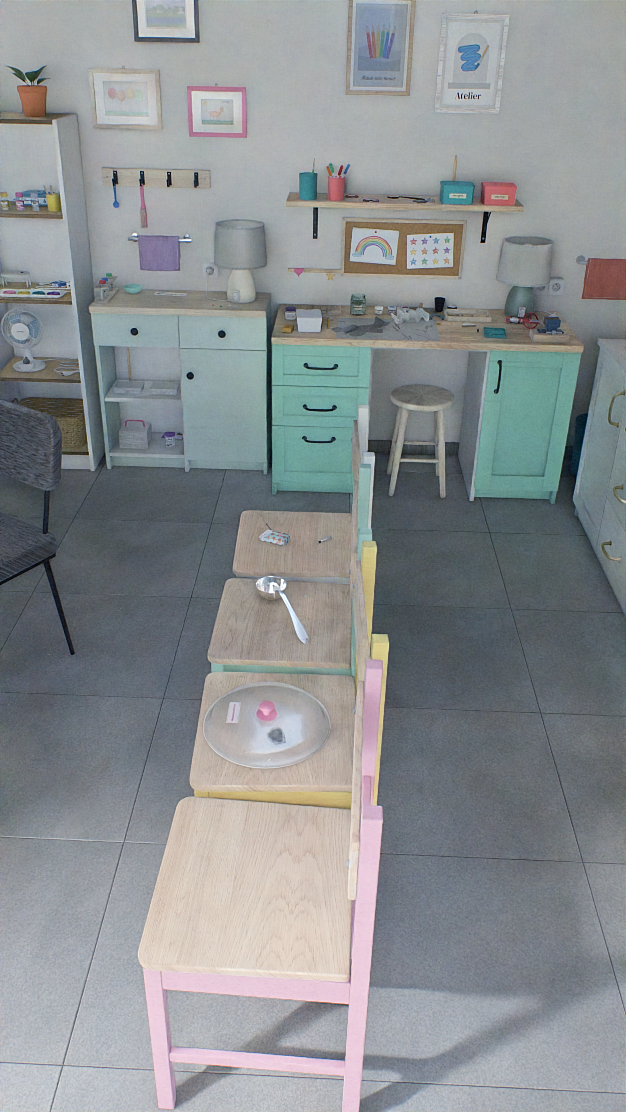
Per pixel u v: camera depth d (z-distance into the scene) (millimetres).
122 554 3743
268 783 1985
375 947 2159
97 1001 2029
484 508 4156
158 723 2840
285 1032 1973
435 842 2442
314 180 3862
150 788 2598
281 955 1618
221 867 1785
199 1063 1746
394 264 4197
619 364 3438
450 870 2361
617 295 4173
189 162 4035
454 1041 1962
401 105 3889
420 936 2188
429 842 2441
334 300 4310
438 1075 1897
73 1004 2022
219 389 4212
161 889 1737
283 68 3838
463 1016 2012
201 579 3584
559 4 3684
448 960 2132
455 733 2822
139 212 4075
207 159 4026
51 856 2380
